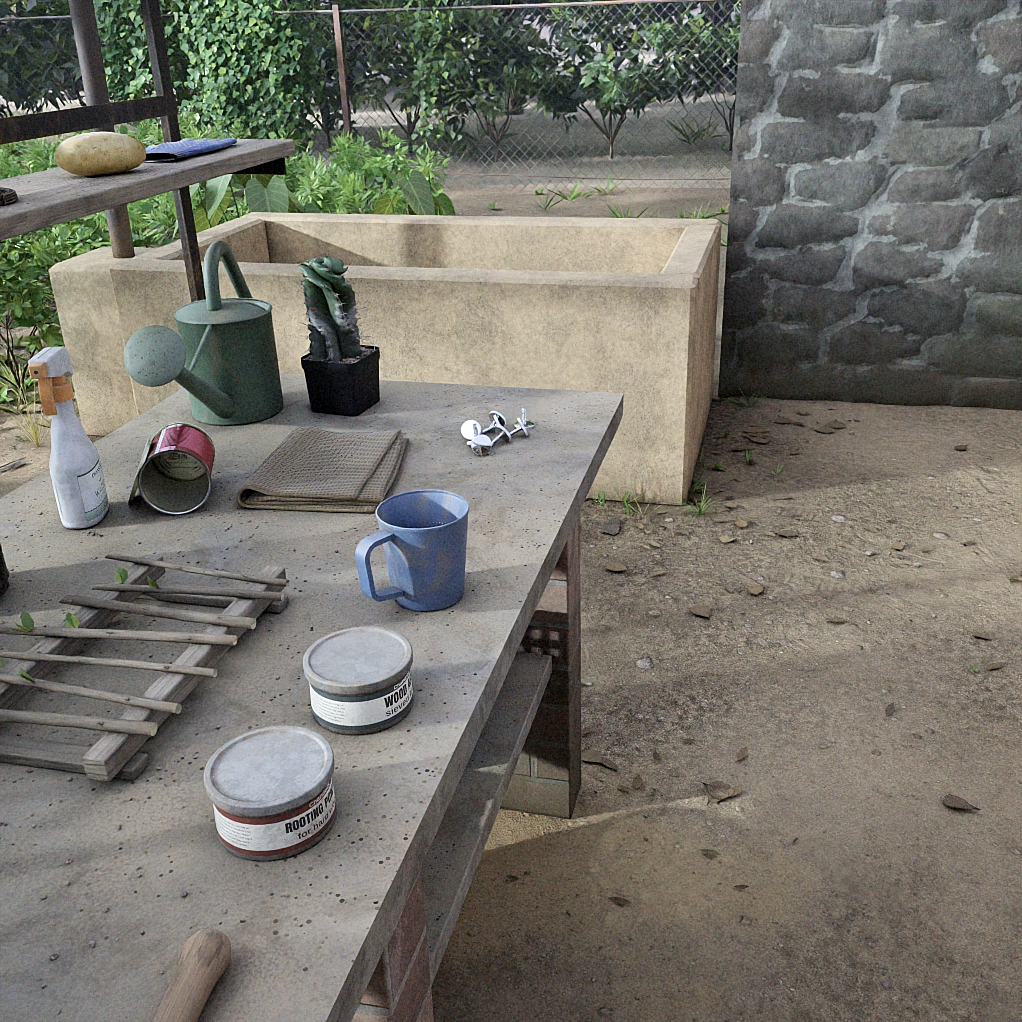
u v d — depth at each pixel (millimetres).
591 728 2267
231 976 722
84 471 1333
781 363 4004
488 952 1739
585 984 1676
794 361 3993
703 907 1811
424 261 4044
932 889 1838
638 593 2781
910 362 3903
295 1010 697
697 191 8624
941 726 2241
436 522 1190
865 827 1975
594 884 1862
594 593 2787
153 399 3553
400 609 1154
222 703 1006
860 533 3056
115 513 1400
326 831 839
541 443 1582
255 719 982
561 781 1979
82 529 1359
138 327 3451
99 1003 707
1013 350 3796
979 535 3024
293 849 817
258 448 1597
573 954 1728
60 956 743
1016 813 2002
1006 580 2786
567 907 1817
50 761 921
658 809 2033
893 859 1902
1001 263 3683
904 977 1676
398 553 1115
